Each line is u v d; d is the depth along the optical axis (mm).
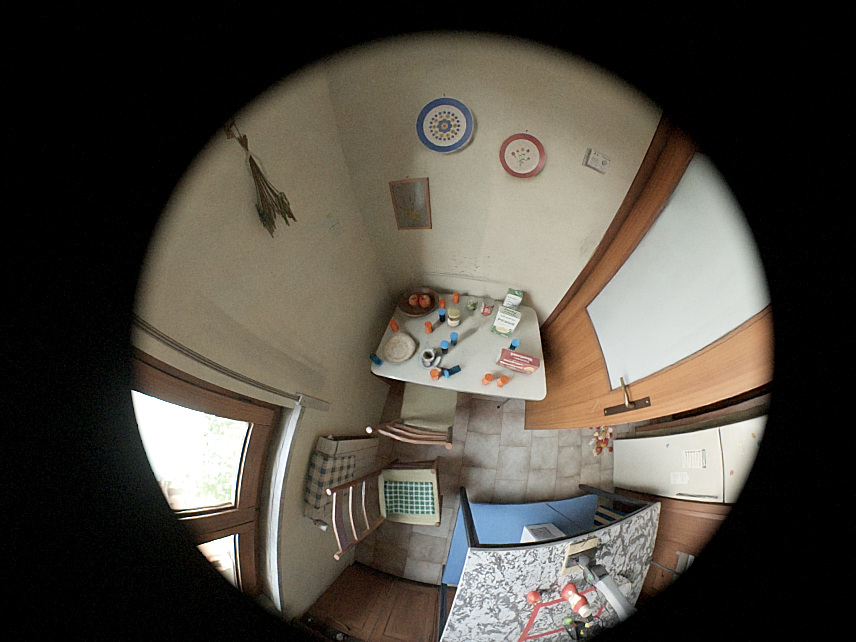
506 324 801
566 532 596
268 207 185
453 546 630
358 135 245
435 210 598
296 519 300
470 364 809
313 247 430
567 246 604
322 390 631
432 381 761
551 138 214
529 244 667
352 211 547
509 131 236
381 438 1241
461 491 940
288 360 430
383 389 1355
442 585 408
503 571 249
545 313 1085
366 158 349
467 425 1327
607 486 873
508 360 723
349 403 864
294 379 463
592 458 1070
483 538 662
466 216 608
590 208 395
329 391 683
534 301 1011
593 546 227
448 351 845
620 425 1197
